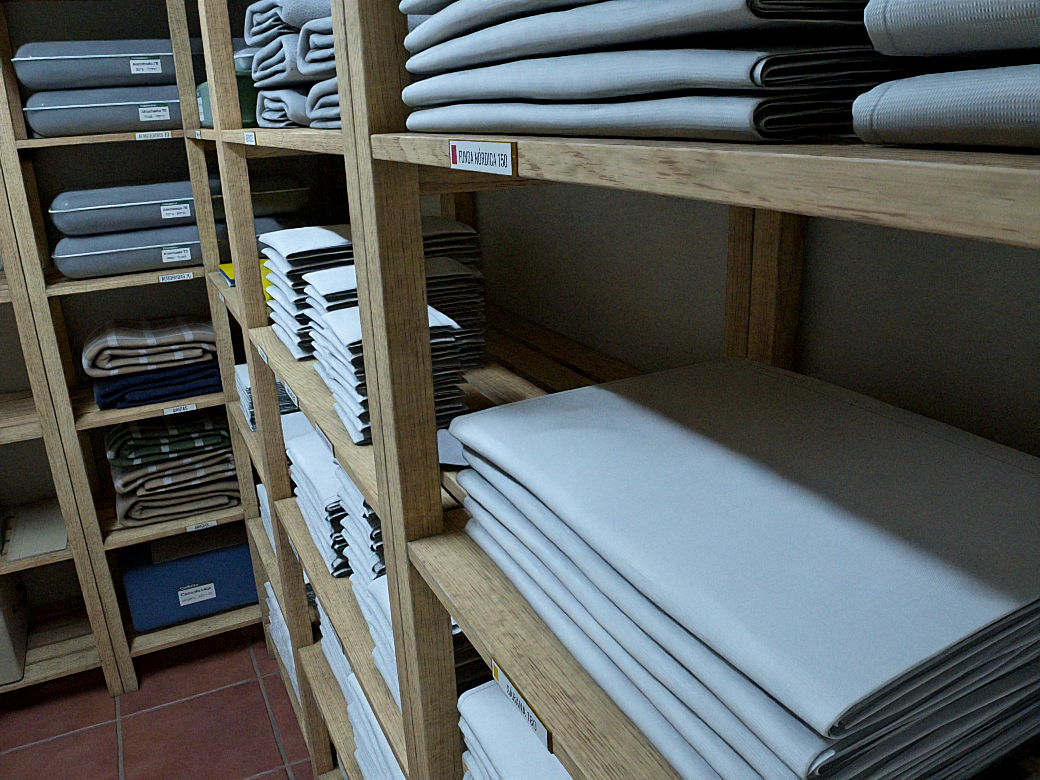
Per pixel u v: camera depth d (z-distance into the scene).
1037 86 0.221
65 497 2.230
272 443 1.679
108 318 2.568
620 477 0.597
